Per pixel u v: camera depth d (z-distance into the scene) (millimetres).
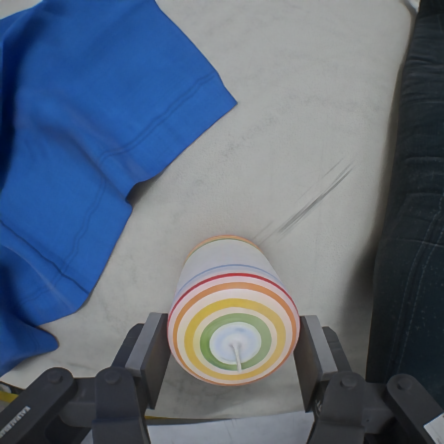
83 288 170
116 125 160
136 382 80
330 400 65
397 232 137
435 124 117
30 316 177
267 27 157
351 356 192
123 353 93
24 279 170
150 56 154
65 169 164
